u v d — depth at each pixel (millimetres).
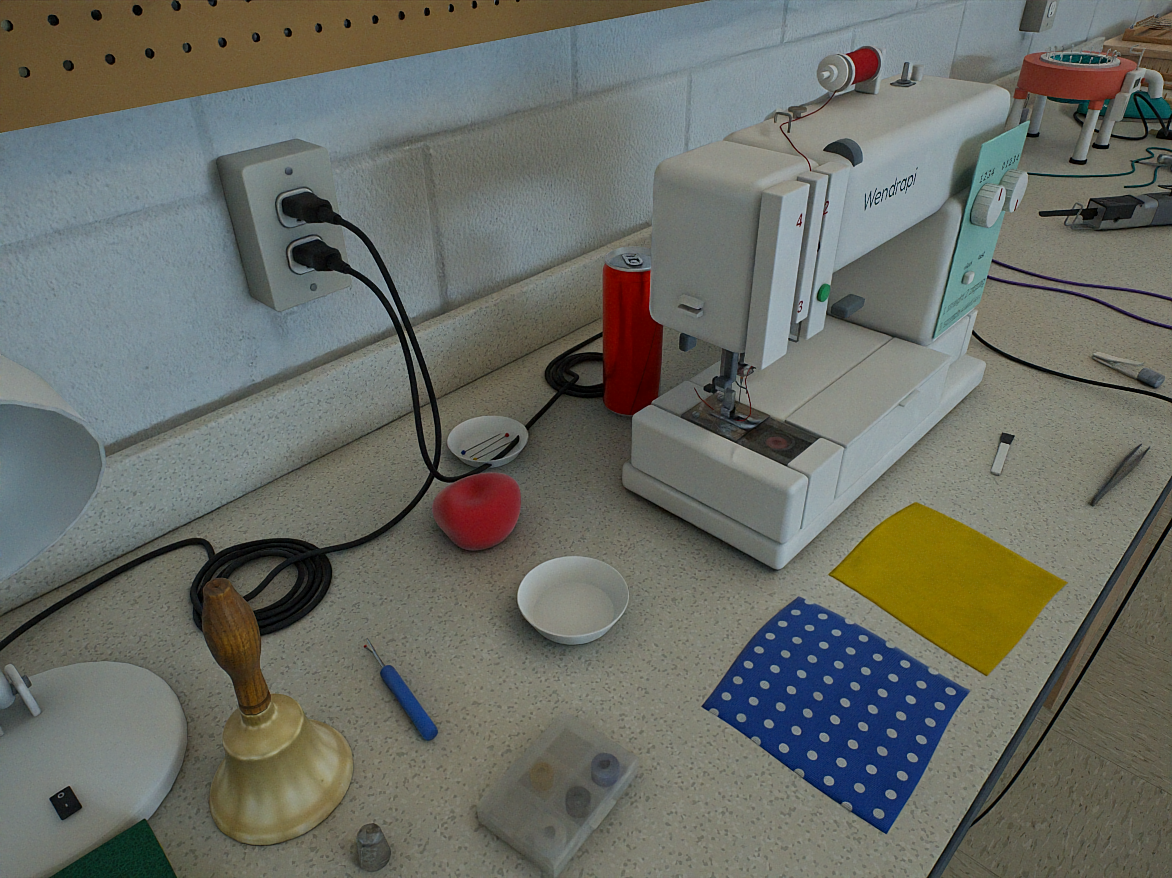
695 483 654
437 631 599
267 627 598
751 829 473
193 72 575
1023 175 717
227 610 414
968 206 689
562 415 829
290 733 466
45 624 610
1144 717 1401
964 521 688
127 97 551
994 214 701
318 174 663
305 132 684
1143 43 2061
